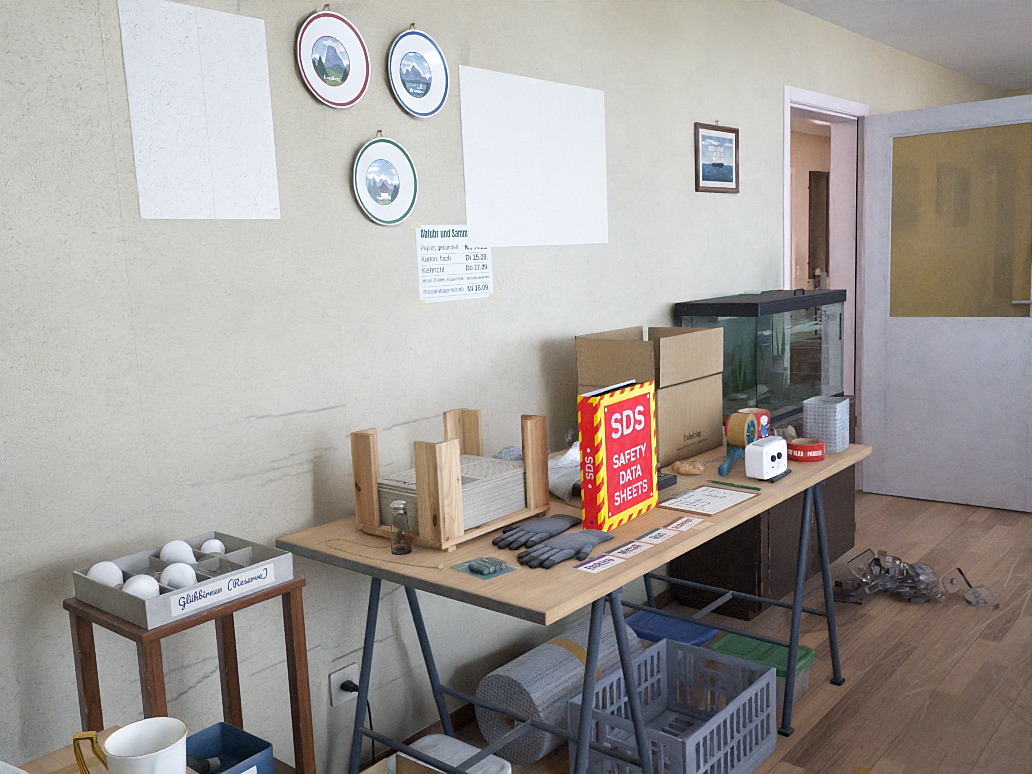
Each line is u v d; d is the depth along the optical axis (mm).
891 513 4690
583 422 2049
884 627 3325
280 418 2200
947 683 2894
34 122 1744
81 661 1666
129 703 1957
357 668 2420
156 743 1063
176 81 1949
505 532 2090
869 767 2454
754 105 3932
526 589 1750
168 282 1964
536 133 2849
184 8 1954
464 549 2005
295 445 2237
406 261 2475
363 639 2441
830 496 3782
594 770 2368
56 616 1830
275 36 2128
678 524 2116
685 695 2722
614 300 3229
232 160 2059
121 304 1890
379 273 2406
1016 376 4537
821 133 9051
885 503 4871
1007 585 3674
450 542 1989
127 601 1541
